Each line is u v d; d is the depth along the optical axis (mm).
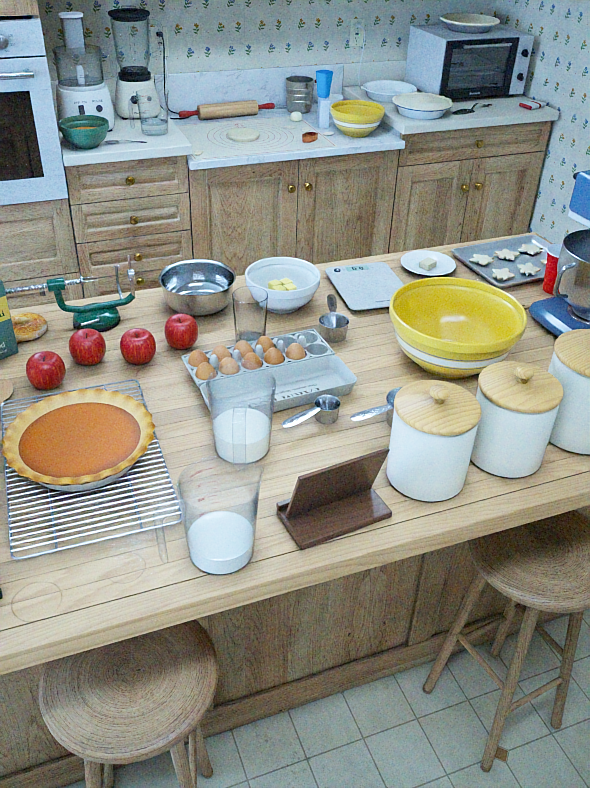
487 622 2034
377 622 1857
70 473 1205
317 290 1848
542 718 1921
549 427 1260
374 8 3324
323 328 1640
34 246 2766
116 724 1233
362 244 3286
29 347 1604
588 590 1484
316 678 1880
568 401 1318
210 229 2986
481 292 1633
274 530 1193
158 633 1378
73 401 1357
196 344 1632
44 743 1647
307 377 1537
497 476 1313
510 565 1533
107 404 1358
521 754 1842
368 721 1901
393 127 3077
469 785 1777
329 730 1879
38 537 1168
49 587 1090
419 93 3150
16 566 1120
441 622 1970
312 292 1706
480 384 1265
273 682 1841
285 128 3121
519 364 1314
